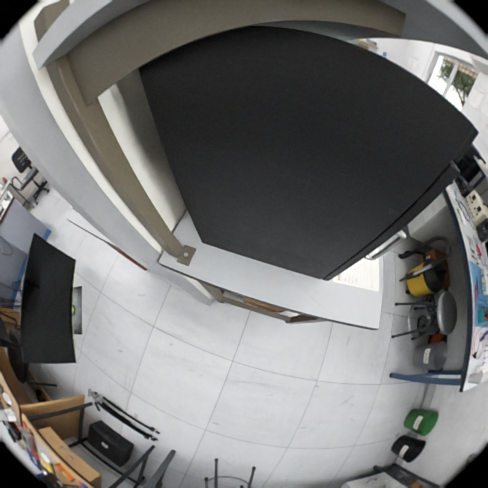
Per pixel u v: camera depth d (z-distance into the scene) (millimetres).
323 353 1028
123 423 630
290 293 401
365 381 892
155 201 367
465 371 254
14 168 1136
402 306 1139
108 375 871
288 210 231
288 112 120
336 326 1111
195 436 724
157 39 52
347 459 533
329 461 557
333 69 76
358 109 94
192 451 648
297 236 277
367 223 194
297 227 256
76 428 459
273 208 238
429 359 707
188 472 519
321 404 847
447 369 626
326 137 127
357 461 492
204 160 198
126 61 64
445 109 51
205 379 950
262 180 200
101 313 1095
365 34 81
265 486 459
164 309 1156
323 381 932
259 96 115
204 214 312
